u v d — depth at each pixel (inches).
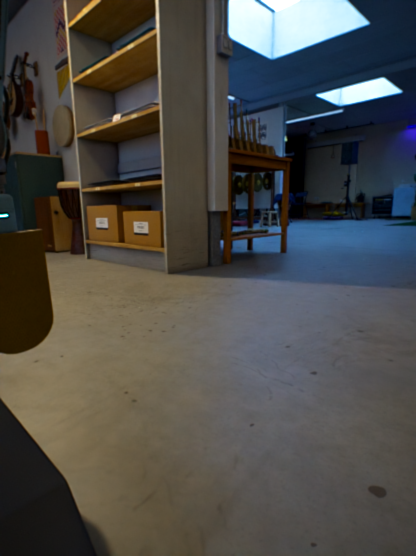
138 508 16.09
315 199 433.03
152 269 79.64
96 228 94.00
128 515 15.73
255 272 74.61
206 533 14.80
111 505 16.28
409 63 207.14
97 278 70.99
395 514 15.57
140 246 79.82
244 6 182.06
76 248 110.35
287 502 16.29
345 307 47.61
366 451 19.60
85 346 35.45
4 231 17.71
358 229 206.12
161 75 66.09
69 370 30.16
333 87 239.80
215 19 70.93
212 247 82.32
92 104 94.21
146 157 93.04
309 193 438.86
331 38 180.78
